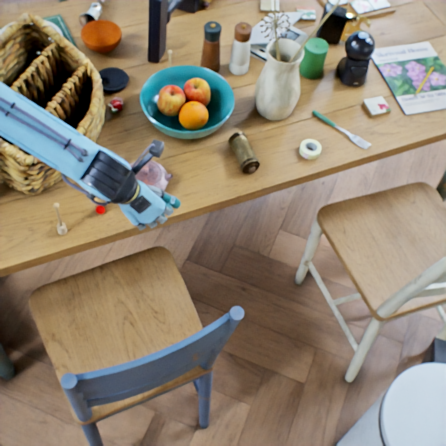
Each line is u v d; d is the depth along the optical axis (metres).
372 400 2.014
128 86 1.723
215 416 1.951
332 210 1.885
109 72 1.719
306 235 2.373
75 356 1.566
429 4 2.034
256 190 1.541
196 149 1.607
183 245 2.311
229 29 1.895
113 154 1.059
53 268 2.220
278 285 2.238
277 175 1.573
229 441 1.910
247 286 2.228
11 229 1.428
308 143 1.623
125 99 1.694
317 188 2.510
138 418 1.932
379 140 1.666
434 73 1.829
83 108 1.616
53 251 1.402
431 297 1.732
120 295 1.673
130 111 1.669
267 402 1.988
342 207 1.894
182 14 1.922
